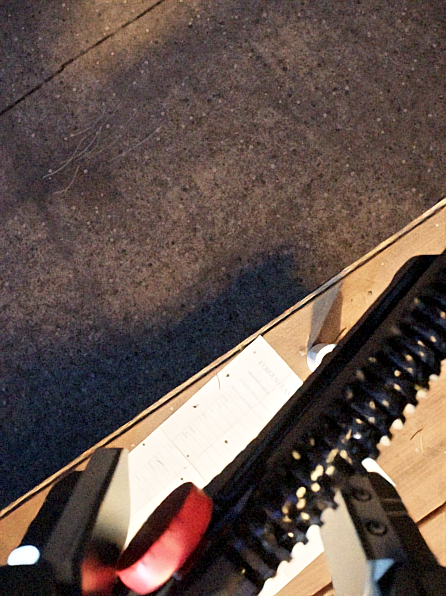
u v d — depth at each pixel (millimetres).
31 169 1329
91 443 1246
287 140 1289
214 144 1301
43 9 1374
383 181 1262
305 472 84
